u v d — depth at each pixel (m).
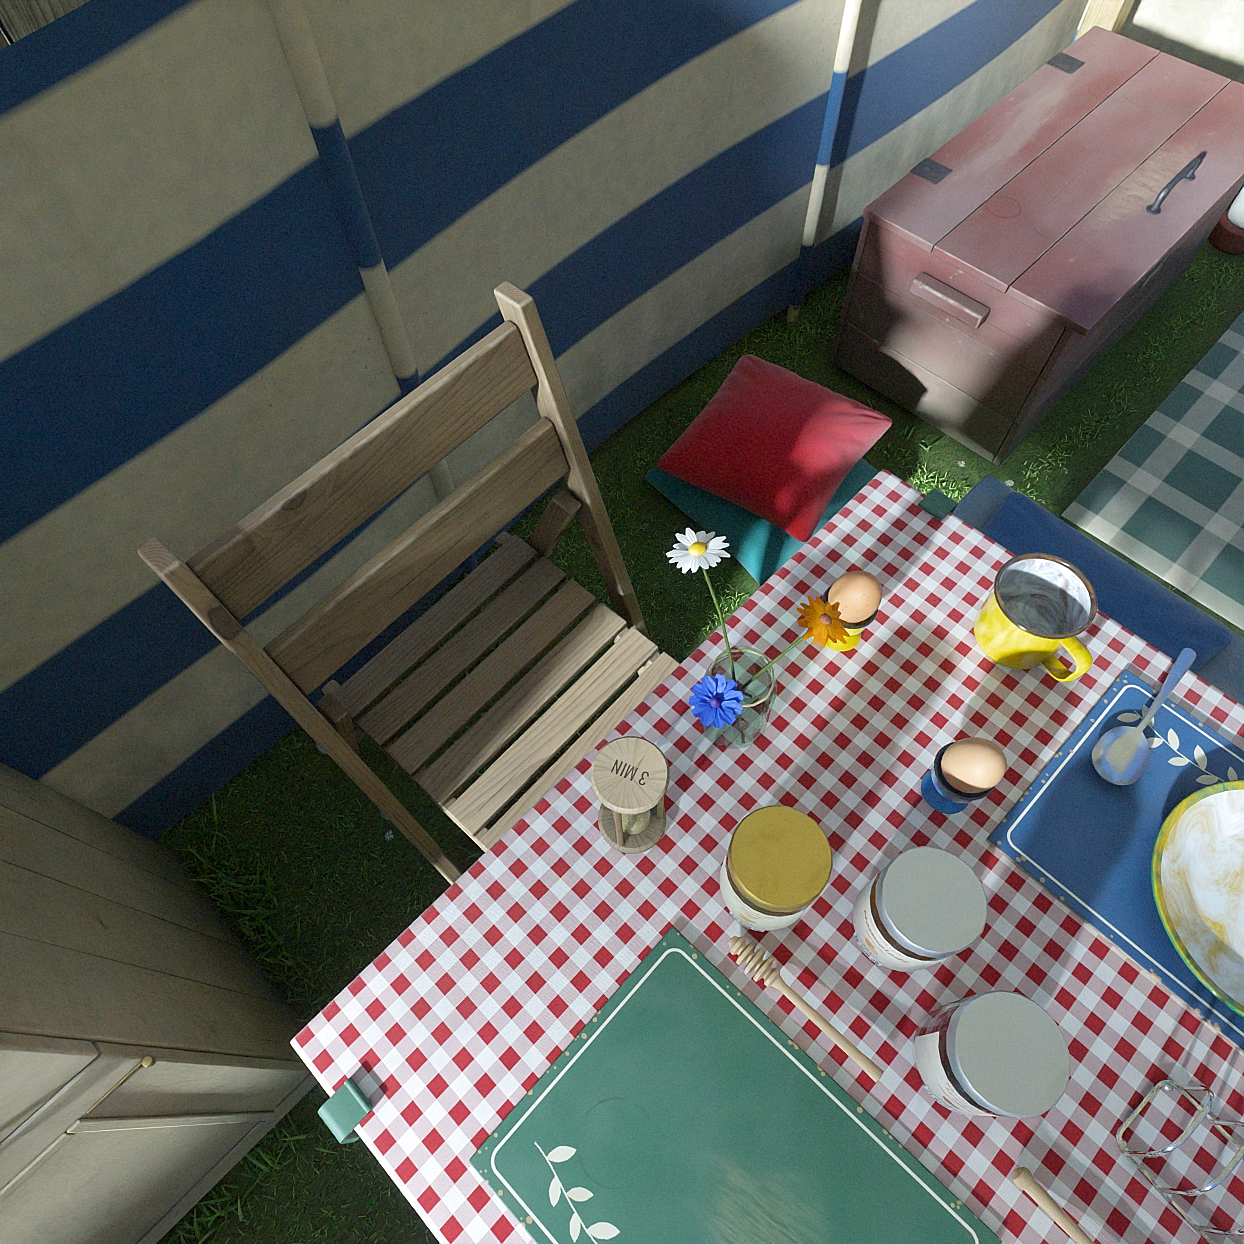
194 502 1.068
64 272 0.802
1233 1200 0.602
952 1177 0.612
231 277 0.932
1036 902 0.699
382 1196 1.240
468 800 1.057
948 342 1.680
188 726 1.329
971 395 1.724
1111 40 1.843
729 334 1.915
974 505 1.241
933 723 0.775
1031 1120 0.627
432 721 1.108
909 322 1.716
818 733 0.773
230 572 0.786
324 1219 1.228
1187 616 1.103
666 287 1.629
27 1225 0.829
